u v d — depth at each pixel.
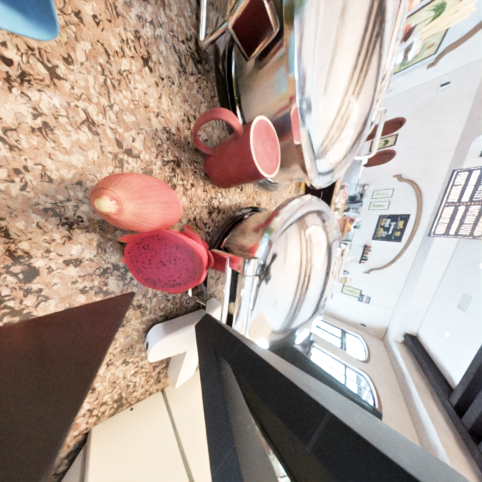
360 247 6.011
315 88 0.127
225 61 0.182
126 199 0.084
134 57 0.118
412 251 4.962
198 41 0.148
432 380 3.190
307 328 0.167
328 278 0.164
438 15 3.147
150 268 0.125
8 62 0.078
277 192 0.399
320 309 0.171
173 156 0.161
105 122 0.114
